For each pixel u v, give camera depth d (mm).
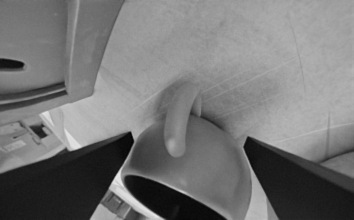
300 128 70
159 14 70
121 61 99
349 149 62
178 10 65
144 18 74
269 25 52
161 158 51
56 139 2067
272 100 70
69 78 90
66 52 75
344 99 52
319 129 64
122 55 96
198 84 84
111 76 113
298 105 64
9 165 1526
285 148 81
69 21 59
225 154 55
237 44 63
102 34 82
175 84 91
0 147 1569
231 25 59
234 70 70
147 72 95
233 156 56
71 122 236
